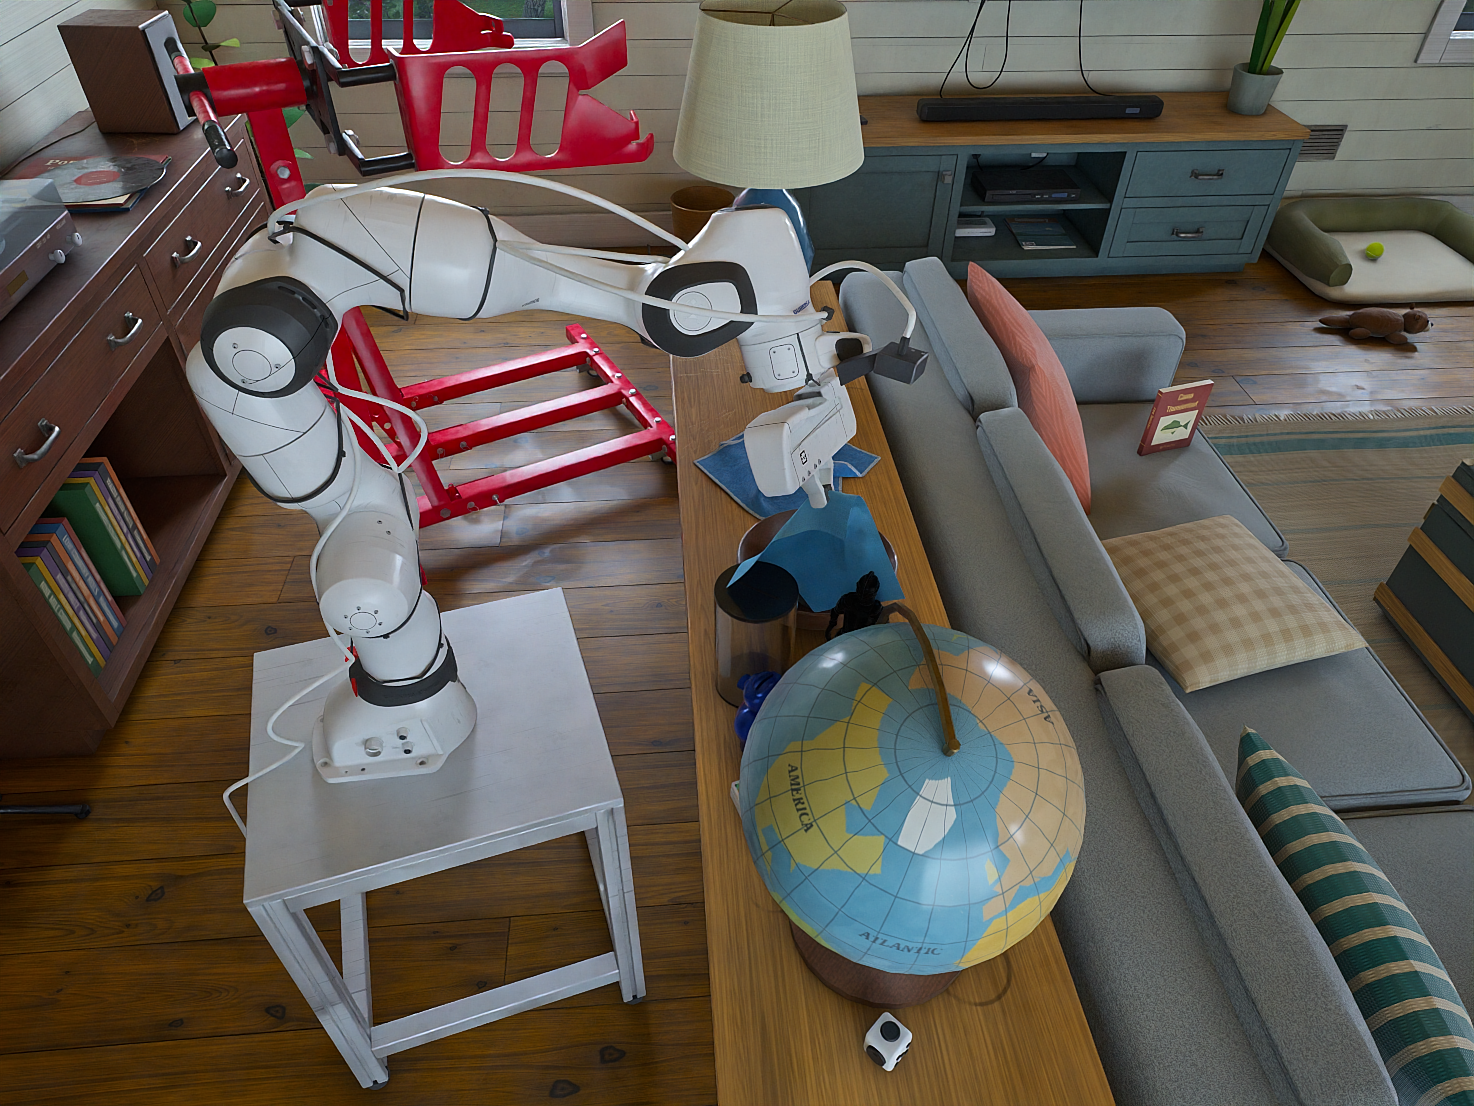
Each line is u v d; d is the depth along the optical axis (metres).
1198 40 3.699
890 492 1.547
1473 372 3.363
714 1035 0.921
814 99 1.545
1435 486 2.857
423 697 1.282
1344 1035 0.875
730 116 1.557
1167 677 1.704
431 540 2.625
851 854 0.727
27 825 1.957
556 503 2.752
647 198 3.913
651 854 1.928
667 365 3.321
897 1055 0.879
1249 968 0.932
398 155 1.949
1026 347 1.833
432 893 1.859
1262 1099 0.876
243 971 1.742
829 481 1.076
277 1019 1.680
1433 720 2.200
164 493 2.572
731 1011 0.936
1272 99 3.871
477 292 0.906
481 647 1.501
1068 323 2.327
